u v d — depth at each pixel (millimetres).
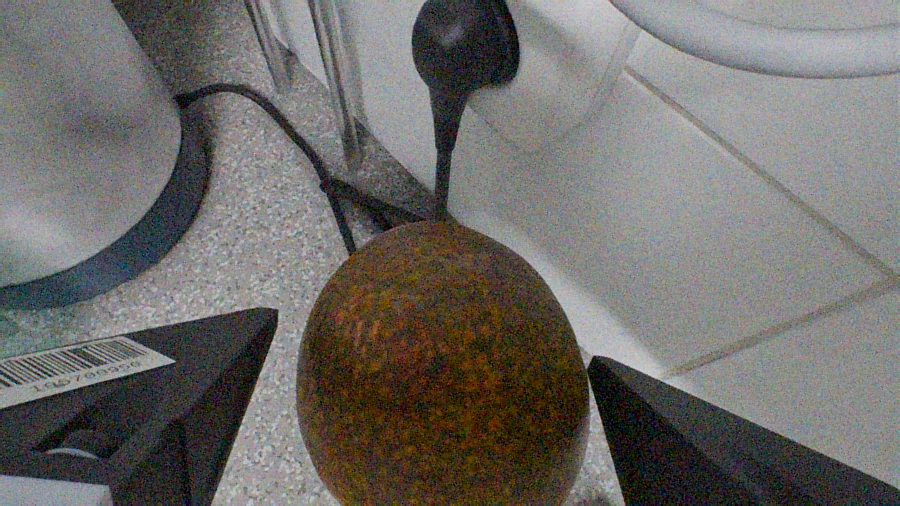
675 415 89
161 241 331
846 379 179
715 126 157
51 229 262
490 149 275
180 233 345
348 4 300
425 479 89
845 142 130
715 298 207
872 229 139
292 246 359
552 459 96
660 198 196
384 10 272
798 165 144
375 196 380
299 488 295
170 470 60
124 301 336
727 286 197
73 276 297
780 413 220
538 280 112
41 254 271
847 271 152
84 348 71
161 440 54
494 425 89
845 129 128
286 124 395
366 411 88
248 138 396
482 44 151
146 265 332
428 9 149
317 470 104
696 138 166
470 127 277
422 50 155
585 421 107
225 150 390
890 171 126
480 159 291
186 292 341
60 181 247
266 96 414
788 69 72
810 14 119
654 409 90
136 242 312
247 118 404
